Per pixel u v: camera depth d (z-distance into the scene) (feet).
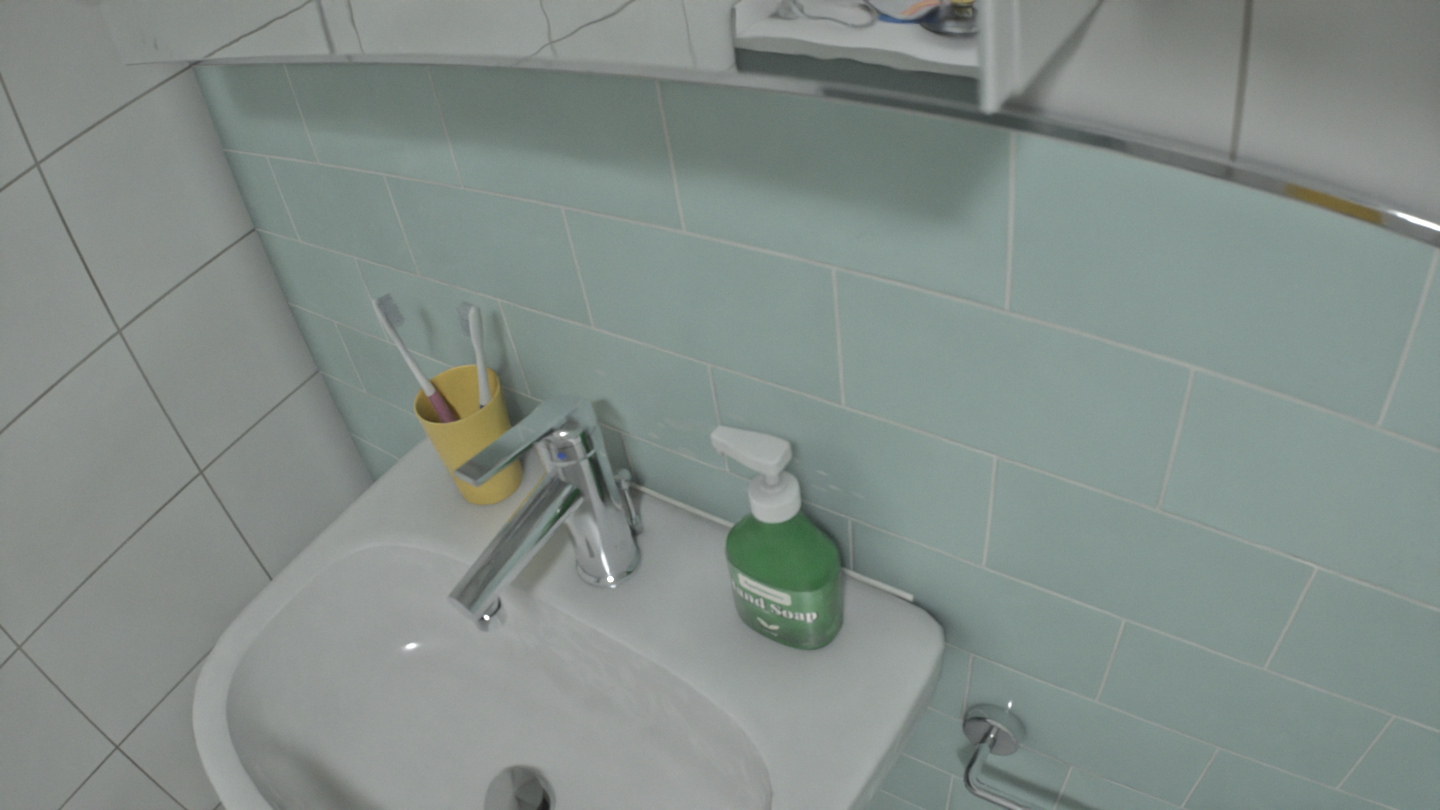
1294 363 1.195
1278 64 0.976
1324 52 0.922
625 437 2.416
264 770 2.156
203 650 3.280
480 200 2.132
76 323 2.517
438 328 2.645
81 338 2.548
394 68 1.998
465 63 1.842
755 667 2.056
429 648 2.688
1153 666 1.783
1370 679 1.420
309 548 2.539
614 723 2.417
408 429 3.251
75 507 2.669
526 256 2.167
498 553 1.961
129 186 2.542
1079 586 1.776
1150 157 1.151
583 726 2.458
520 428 1.948
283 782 2.221
